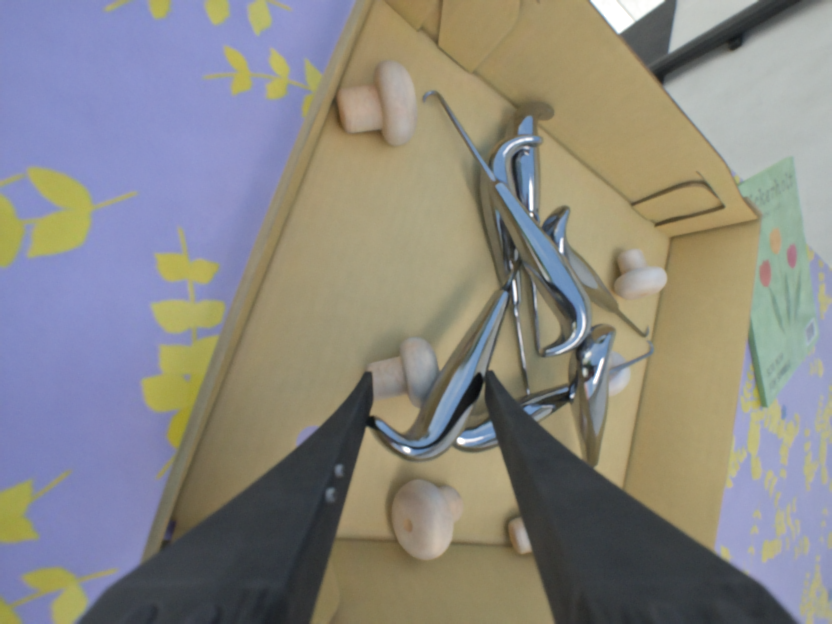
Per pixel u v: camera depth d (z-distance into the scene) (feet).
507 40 0.667
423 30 0.680
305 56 0.584
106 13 0.463
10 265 0.420
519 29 0.646
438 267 0.695
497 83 0.750
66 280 0.443
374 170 0.631
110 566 0.462
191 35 0.508
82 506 0.449
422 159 0.678
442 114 0.700
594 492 0.275
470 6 0.613
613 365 0.811
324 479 0.297
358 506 0.615
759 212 0.916
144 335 0.480
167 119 0.494
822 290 1.823
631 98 0.723
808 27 3.394
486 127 0.754
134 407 0.475
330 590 0.471
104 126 0.461
